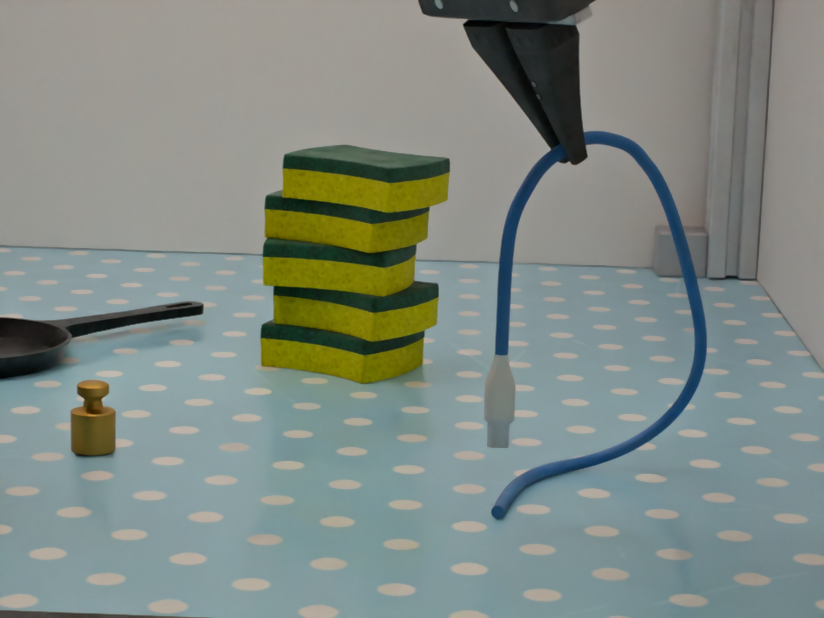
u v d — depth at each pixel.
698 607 0.894
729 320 1.499
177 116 1.683
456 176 1.687
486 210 1.692
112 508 1.009
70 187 1.696
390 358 1.288
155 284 1.568
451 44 1.666
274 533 0.978
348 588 0.905
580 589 0.913
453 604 0.889
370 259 1.269
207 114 1.682
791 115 1.512
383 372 1.285
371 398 1.240
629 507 1.037
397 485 1.062
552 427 1.186
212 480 1.061
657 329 1.460
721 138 1.635
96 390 1.096
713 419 1.215
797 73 1.491
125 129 1.686
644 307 1.536
